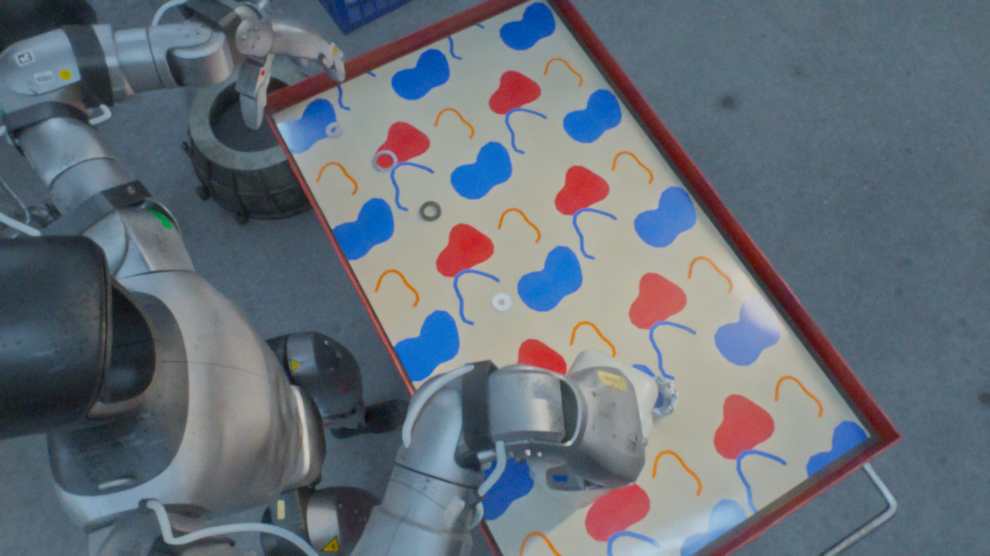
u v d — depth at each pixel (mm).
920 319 1716
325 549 860
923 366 1672
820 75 1984
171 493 483
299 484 837
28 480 1539
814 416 800
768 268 841
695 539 749
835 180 1857
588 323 837
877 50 2020
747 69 1987
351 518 902
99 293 354
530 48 987
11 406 331
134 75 619
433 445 410
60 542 1493
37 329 331
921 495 1561
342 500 897
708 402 804
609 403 470
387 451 1576
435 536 392
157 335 462
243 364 575
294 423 748
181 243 595
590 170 915
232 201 1740
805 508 1546
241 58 681
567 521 753
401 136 929
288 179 1689
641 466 480
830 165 1874
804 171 1866
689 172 903
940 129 1923
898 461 1588
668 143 917
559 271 861
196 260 1740
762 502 764
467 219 886
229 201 1747
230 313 591
